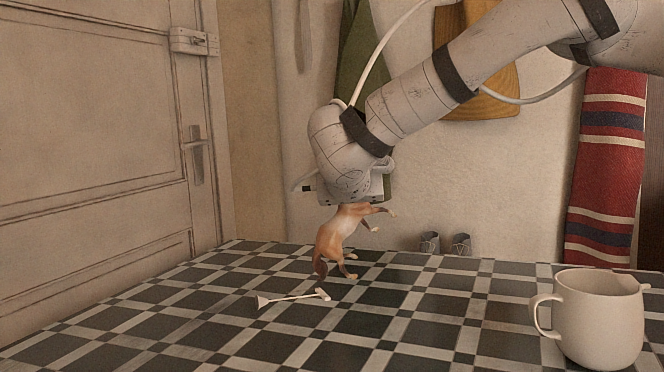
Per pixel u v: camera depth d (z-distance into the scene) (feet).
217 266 3.703
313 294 2.977
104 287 3.580
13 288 2.929
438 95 1.687
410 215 5.617
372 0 5.365
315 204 6.094
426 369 2.115
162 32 4.105
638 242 4.738
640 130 4.403
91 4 3.425
